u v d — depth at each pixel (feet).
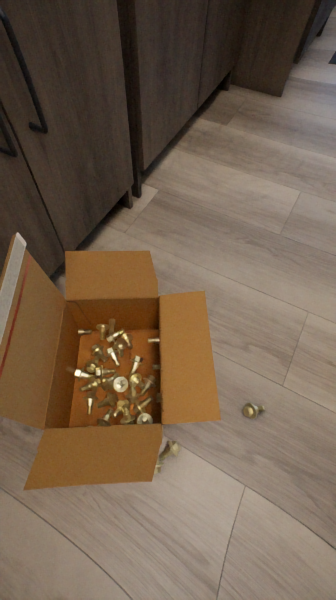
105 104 2.324
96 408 2.355
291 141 4.119
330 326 2.754
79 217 2.588
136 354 2.574
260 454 2.231
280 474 2.173
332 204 3.532
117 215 3.420
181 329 2.086
